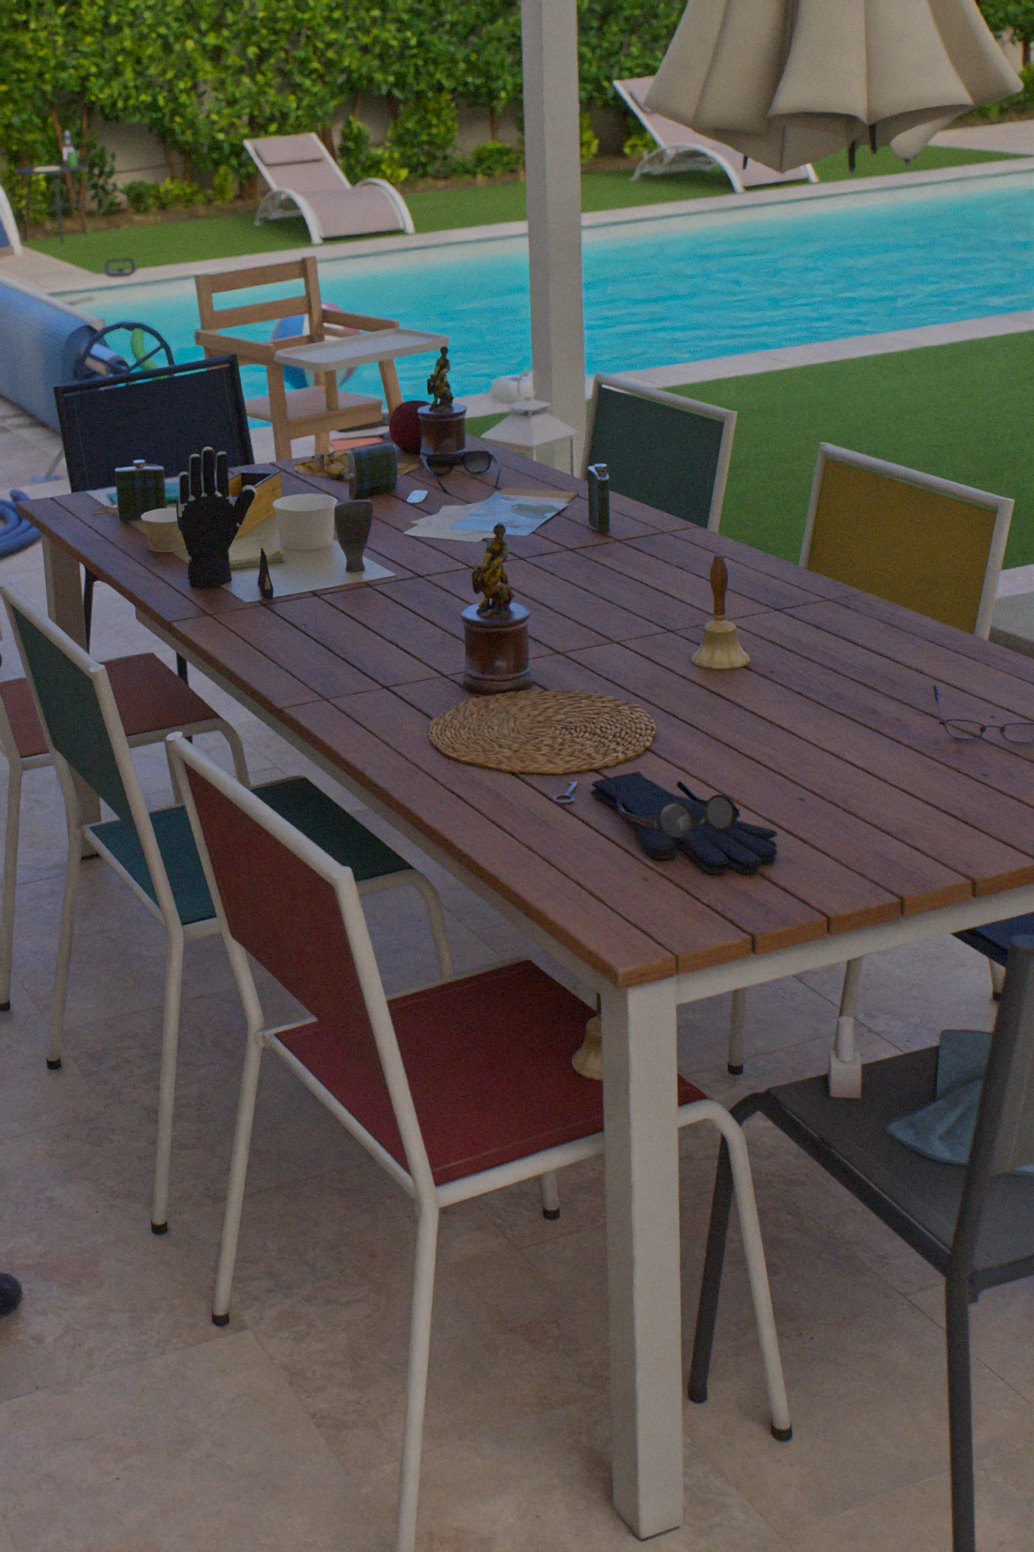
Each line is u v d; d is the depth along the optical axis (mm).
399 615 3435
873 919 2344
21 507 4275
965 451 7109
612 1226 2415
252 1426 2713
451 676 3141
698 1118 2532
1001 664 3028
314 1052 2732
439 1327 2877
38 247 13463
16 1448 2704
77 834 3490
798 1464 2579
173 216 14564
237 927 2717
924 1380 2707
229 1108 3450
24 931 4122
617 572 3585
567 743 2843
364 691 3110
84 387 4876
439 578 3611
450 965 3228
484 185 14922
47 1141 3393
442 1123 2548
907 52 5877
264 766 4848
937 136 15805
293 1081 3516
